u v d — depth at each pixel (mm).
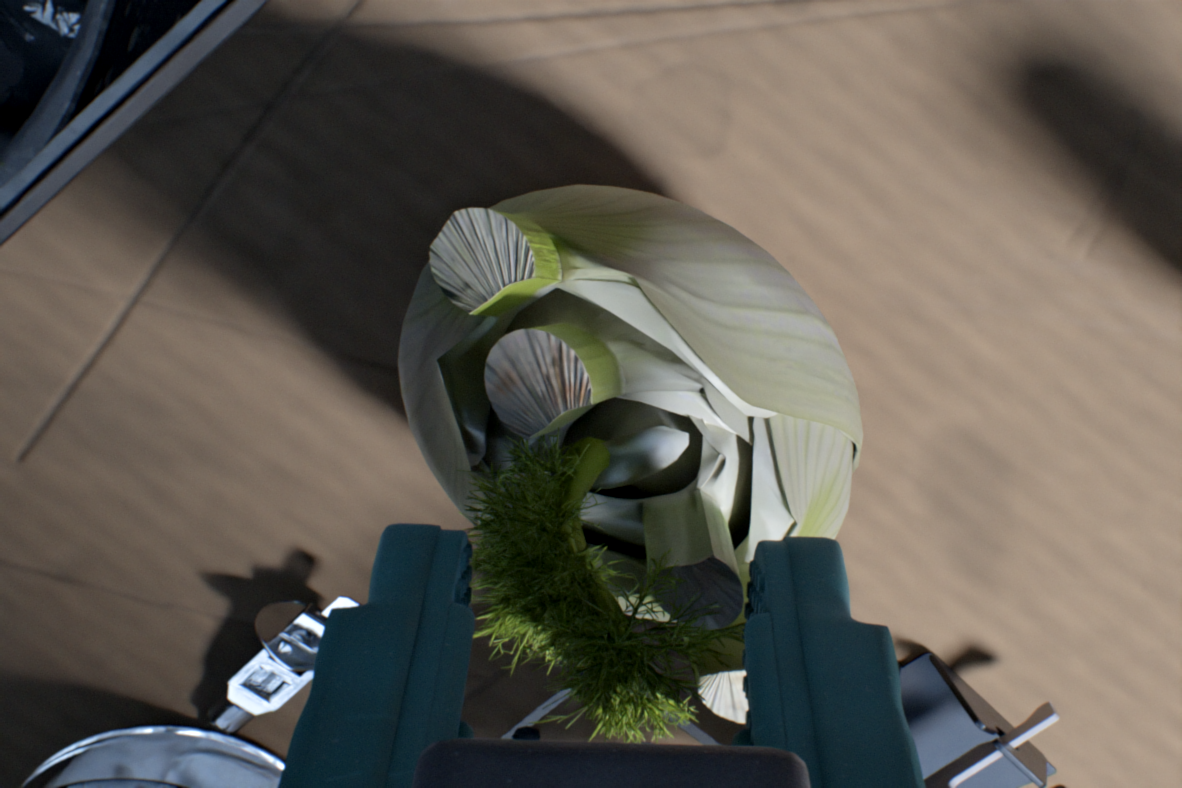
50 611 379
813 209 361
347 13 352
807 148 359
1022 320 367
